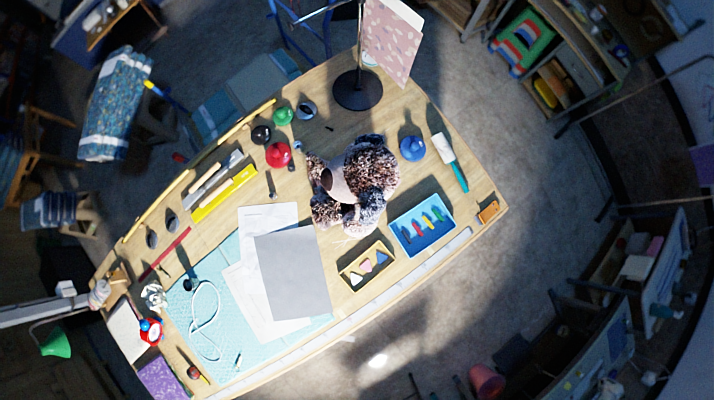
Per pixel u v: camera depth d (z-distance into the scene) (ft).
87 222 5.407
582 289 5.351
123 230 5.401
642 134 3.389
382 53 2.377
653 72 2.239
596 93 3.422
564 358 4.889
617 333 2.846
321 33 5.585
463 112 5.507
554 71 4.551
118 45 5.615
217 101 4.652
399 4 1.544
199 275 2.763
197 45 5.595
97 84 3.014
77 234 4.564
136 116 3.986
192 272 2.764
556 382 2.864
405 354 5.313
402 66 2.267
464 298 5.358
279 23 4.136
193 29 5.625
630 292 3.061
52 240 4.944
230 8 5.647
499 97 5.530
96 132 2.988
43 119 5.581
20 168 2.979
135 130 5.503
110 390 4.710
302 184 2.802
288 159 2.741
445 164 2.812
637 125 3.419
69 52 3.882
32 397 1.990
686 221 2.638
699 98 1.460
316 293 2.758
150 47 5.619
